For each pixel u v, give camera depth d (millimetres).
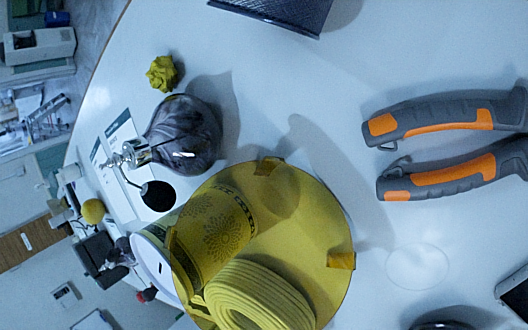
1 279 1419
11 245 1560
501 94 107
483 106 104
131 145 180
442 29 115
